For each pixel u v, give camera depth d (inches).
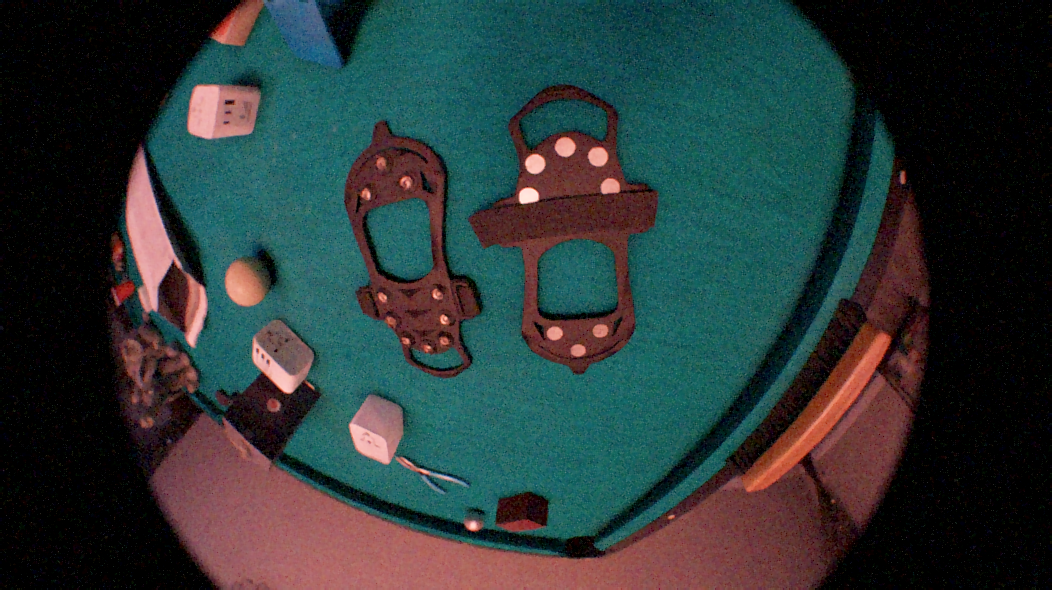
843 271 4.96
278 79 5.25
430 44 5.08
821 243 6.04
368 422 10.78
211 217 8.20
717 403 10.16
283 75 5.20
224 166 6.87
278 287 9.73
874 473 28.01
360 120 6.25
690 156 5.91
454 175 7.00
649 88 5.20
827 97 3.47
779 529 45.07
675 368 9.39
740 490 61.63
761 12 2.83
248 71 4.80
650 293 8.07
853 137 3.71
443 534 20.13
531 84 5.59
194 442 39.80
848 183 4.54
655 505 12.84
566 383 10.25
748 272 7.19
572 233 6.94
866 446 36.01
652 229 7.10
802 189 5.42
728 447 9.44
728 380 9.46
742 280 7.36
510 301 8.77
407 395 11.80
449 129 6.36
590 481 14.16
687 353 9.00
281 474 47.87
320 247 8.52
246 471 43.28
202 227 8.55
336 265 8.82
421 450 14.31
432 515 21.34
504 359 9.98
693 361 9.15
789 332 7.72
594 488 14.64
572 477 14.01
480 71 5.49
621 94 5.42
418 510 21.19
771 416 8.01
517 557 46.89
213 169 6.91
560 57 5.12
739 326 8.19
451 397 11.41
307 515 42.10
